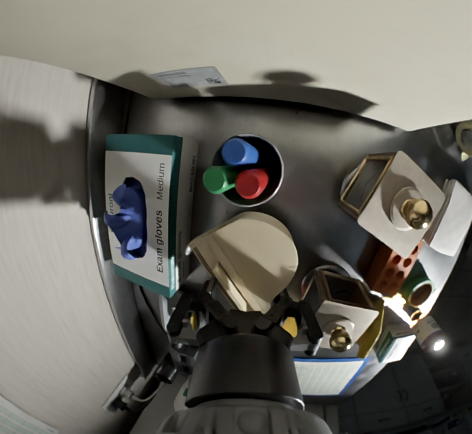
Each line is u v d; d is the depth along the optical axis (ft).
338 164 0.729
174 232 0.797
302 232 0.847
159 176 0.679
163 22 0.215
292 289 0.943
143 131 0.874
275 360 0.299
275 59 0.349
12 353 0.301
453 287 3.207
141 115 0.851
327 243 0.835
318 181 0.769
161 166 0.666
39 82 0.365
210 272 0.761
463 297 3.153
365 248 0.798
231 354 0.304
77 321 0.758
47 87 0.412
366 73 0.300
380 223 0.475
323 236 0.830
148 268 0.831
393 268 0.682
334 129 0.690
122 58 0.326
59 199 0.643
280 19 0.204
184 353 1.113
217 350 0.324
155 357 1.549
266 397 0.224
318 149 0.731
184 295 0.593
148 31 0.235
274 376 0.259
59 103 0.504
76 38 0.186
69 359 0.639
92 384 0.764
